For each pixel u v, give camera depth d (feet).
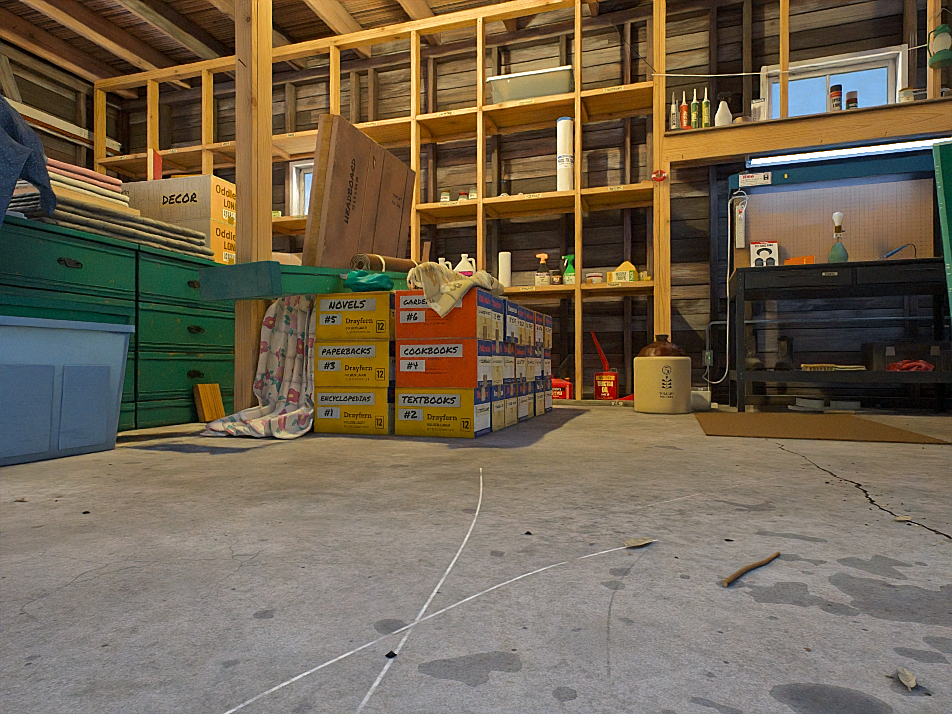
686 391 11.539
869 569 2.771
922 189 12.540
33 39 17.381
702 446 6.901
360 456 6.136
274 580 2.610
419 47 15.662
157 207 11.641
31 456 5.856
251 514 3.764
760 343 14.389
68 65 18.337
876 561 2.884
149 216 11.693
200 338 9.973
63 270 7.788
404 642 2.024
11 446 5.662
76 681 1.801
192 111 19.909
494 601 2.371
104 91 19.010
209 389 9.959
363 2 16.185
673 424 9.462
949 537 3.323
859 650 1.988
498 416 8.584
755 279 11.751
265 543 3.151
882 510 3.895
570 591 2.476
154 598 2.423
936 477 5.056
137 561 2.880
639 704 1.661
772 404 13.987
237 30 8.826
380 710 1.631
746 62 14.325
